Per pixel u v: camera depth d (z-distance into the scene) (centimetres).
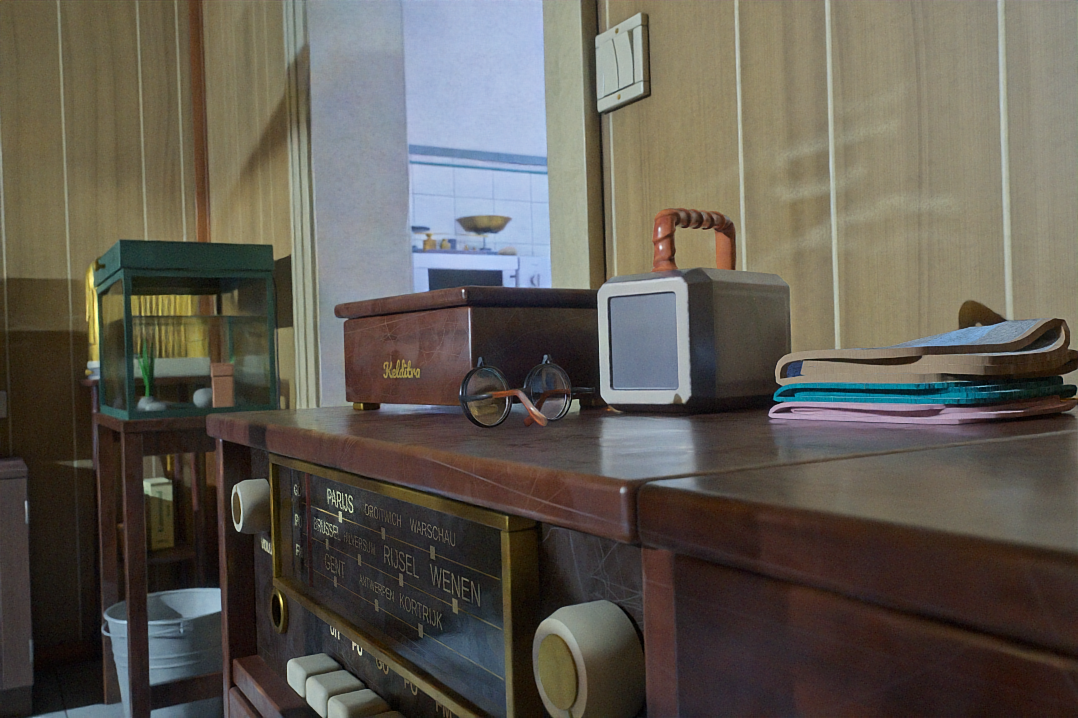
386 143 200.9
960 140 66.6
